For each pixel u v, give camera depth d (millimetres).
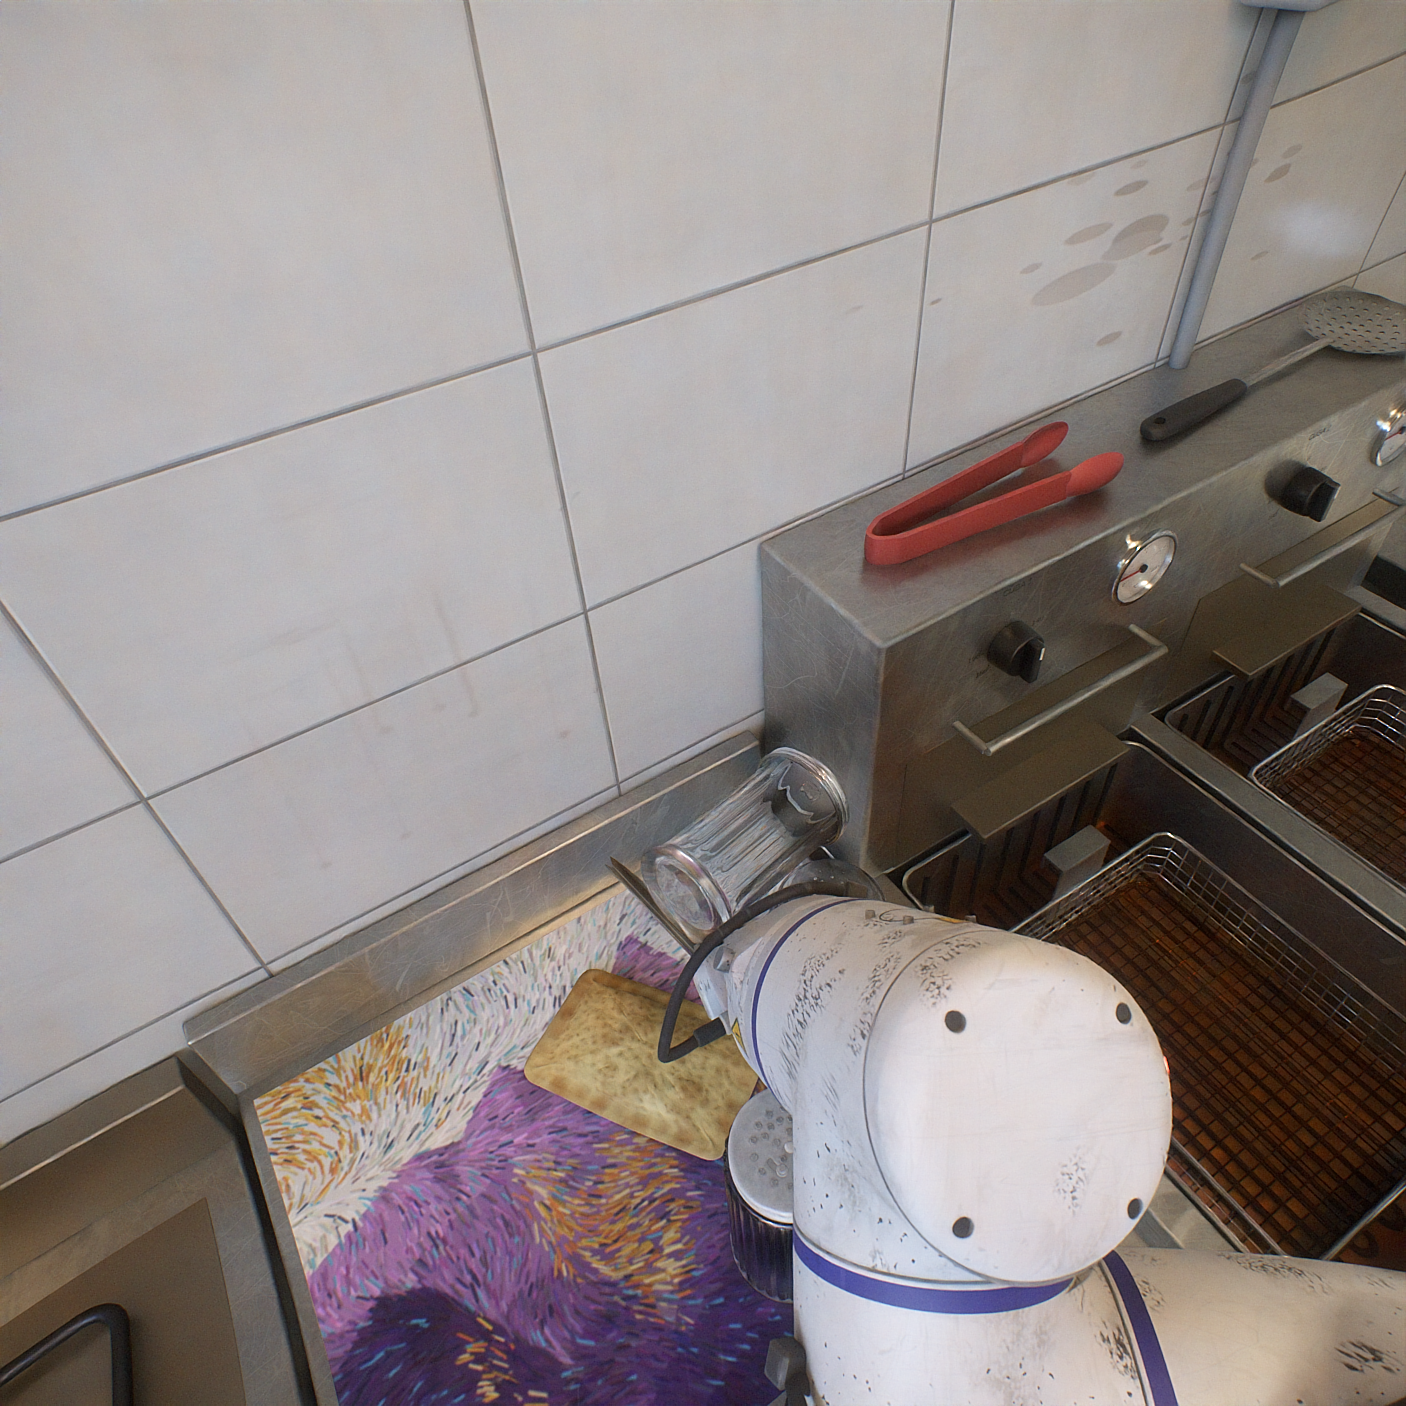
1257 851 928
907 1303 321
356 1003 800
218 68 427
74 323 451
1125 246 815
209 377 493
